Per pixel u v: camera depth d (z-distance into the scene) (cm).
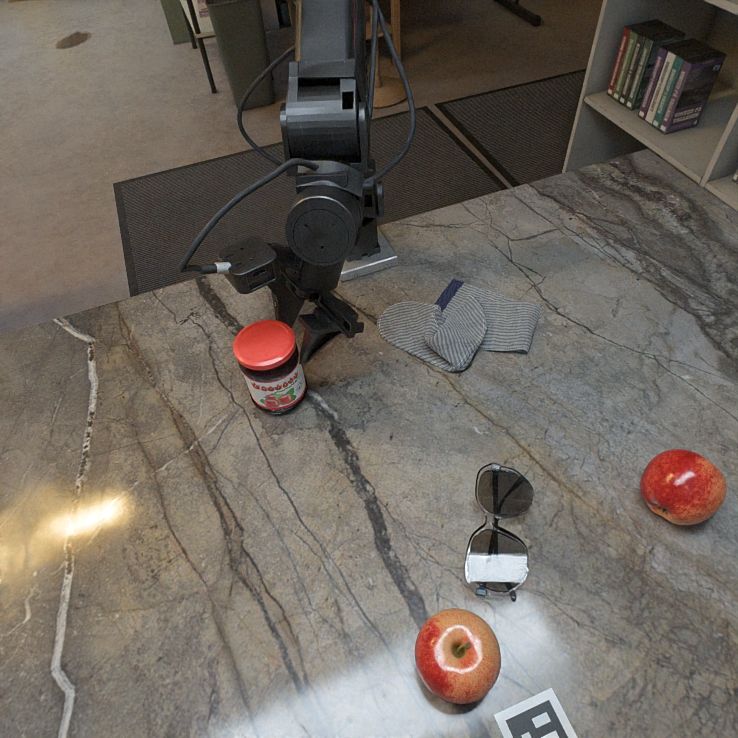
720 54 148.4
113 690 48.8
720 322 71.7
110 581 54.9
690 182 91.3
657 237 83.0
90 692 48.8
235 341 60.6
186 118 287.6
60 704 48.3
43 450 65.2
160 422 66.8
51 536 58.3
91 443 65.5
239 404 67.8
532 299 76.3
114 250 220.4
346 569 54.3
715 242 81.6
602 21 162.4
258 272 51.0
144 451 64.3
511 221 87.5
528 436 62.6
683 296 75.0
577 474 59.3
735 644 48.2
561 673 47.6
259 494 60.0
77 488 61.7
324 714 46.7
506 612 50.9
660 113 160.8
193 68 326.9
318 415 66.1
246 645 50.5
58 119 295.4
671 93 155.4
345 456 62.3
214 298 80.2
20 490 62.0
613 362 68.6
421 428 64.1
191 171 253.6
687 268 78.4
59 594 54.4
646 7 164.1
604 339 71.0
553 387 66.7
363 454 62.4
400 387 68.0
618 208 88.0
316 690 47.8
